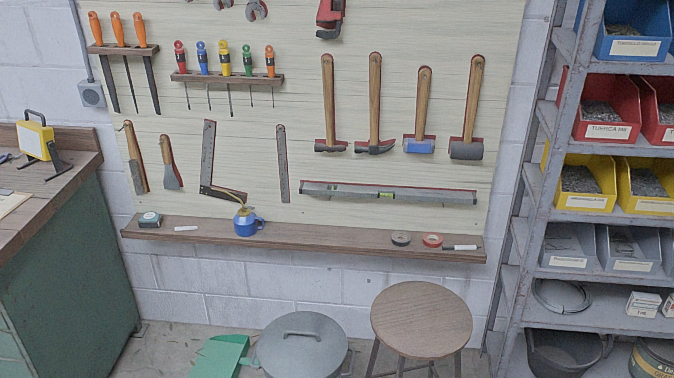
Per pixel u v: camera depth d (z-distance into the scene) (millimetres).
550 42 1507
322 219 1928
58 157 1728
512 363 2025
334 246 1822
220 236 1866
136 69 1685
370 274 2094
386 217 1889
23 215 1562
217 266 2168
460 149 1646
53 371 1737
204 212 1975
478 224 1859
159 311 2364
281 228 1926
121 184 1993
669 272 1576
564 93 1312
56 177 1739
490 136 1668
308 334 1785
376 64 1557
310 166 1808
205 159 1832
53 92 1808
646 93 1395
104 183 2000
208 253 2134
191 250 2137
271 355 1775
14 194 1646
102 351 2035
